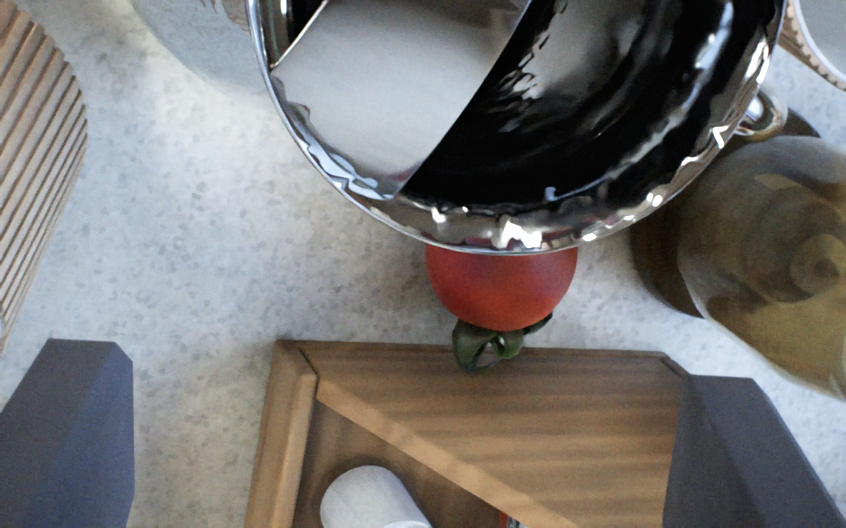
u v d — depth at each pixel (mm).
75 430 136
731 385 157
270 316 559
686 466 158
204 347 554
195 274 542
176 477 570
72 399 142
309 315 565
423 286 578
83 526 134
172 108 515
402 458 595
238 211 538
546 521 472
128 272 532
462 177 352
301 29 297
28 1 484
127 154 516
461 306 538
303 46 287
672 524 163
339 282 564
